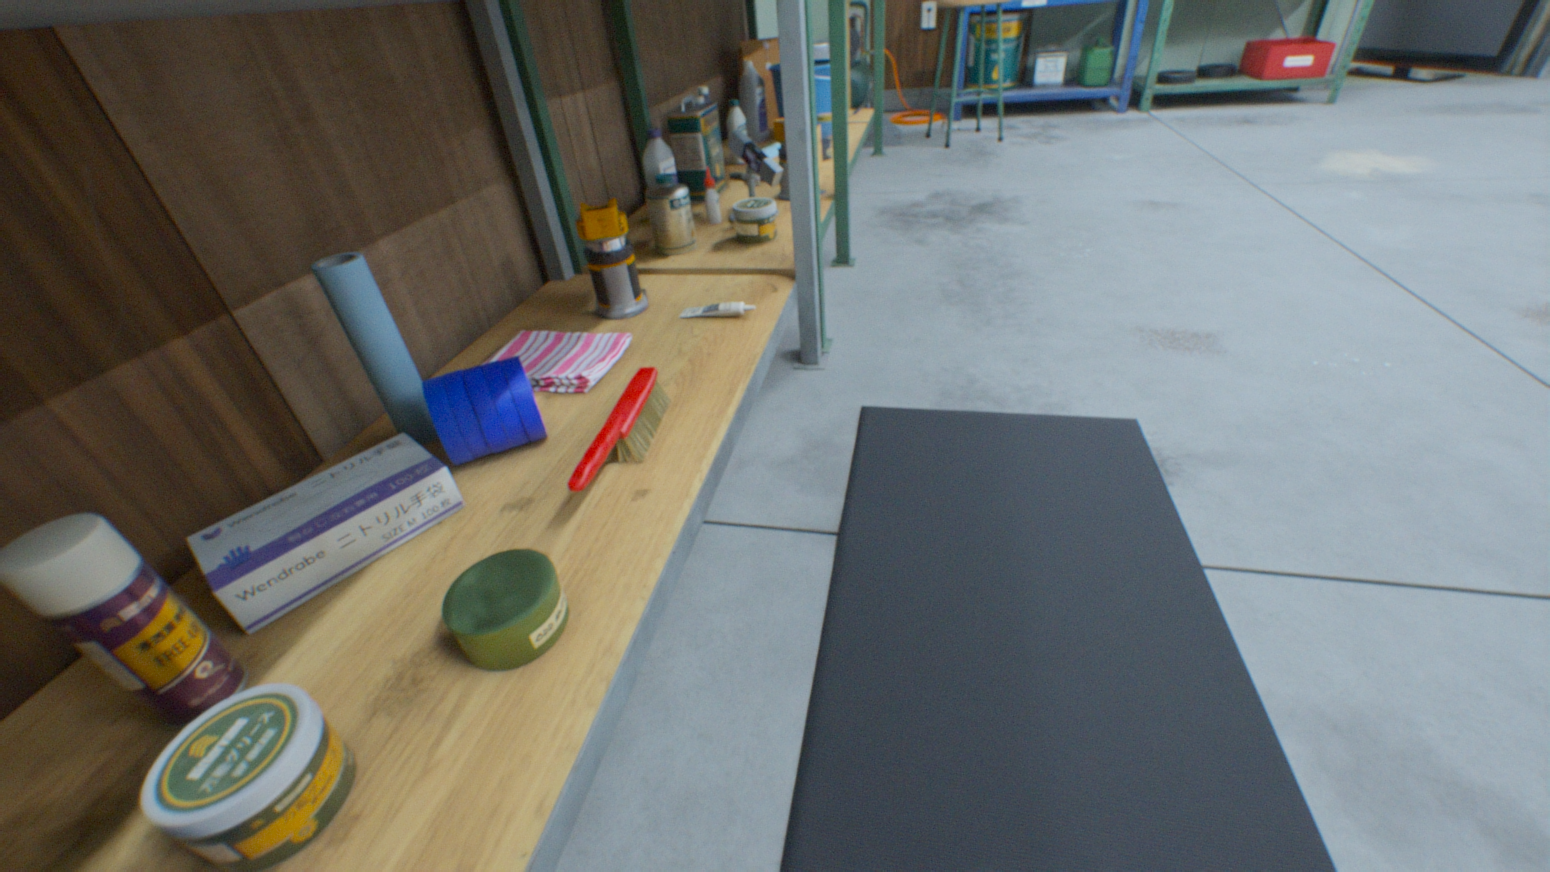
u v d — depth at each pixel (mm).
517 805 485
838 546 939
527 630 571
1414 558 849
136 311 688
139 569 511
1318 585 825
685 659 808
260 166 808
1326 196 2042
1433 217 1826
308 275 878
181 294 729
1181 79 3219
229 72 767
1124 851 595
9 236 590
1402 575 828
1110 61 3283
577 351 1087
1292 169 2306
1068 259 1780
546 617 586
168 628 528
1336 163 2322
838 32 1541
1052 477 1033
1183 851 592
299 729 461
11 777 536
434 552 722
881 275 1790
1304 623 781
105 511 670
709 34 2393
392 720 553
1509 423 1059
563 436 896
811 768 681
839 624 829
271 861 457
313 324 889
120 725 569
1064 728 695
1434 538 874
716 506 1043
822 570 912
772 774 682
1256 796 625
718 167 1861
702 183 1798
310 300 883
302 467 883
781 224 1610
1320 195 2054
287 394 857
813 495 1046
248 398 808
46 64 609
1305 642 760
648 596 645
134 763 538
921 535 949
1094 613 812
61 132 621
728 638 829
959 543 930
